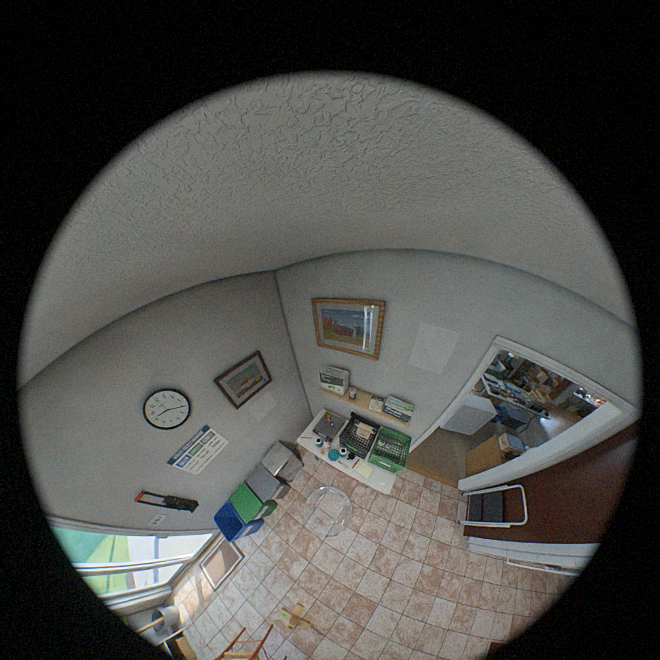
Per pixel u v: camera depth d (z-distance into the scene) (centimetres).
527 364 211.0
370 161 5.4
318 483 171.9
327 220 21.8
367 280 63.7
